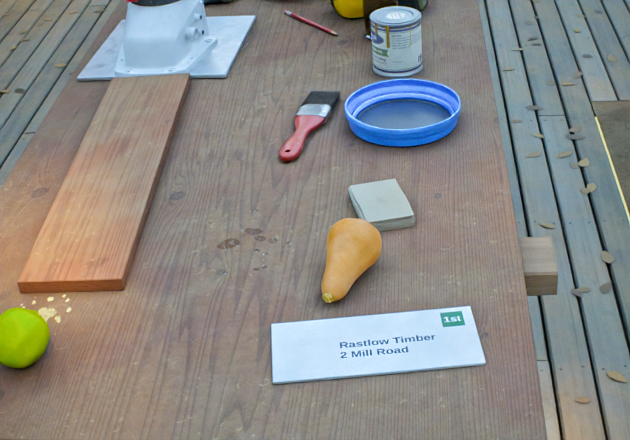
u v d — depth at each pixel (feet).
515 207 9.420
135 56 6.104
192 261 4.499
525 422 3.522
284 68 6.120
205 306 4.221
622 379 7.367
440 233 4.538
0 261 4.610
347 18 6.716
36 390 3.848
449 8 6.749
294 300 4.211
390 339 3.938
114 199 4.868
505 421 3.535
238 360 3.920
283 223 4.700
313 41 6.432
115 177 5.045
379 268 4.353
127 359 3.970
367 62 6.107
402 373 3.789
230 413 3.677
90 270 4.386
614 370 7.470
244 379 3.826
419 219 4.645
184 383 3.830
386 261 4.392
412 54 5.843
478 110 5.492
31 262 4.470
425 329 3.972
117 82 5.994
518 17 13.214
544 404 7.239
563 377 7.459
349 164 5.104
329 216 4.721
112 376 3.890
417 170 5.008
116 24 6.964
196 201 4.918
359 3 6.550
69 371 3.931
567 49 12.281
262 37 6.550
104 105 5.745
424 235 4.535
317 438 3.540
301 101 5.731
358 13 6.624
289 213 4.767
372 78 5.915
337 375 3.788
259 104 5.739
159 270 4.460
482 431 3.504
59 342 4.086
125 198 4.868
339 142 5.301
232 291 4.294
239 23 6.704
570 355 7.655
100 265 4.412
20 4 15.155
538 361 7.630
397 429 3.547
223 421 3.644
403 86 5.634
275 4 7.030
